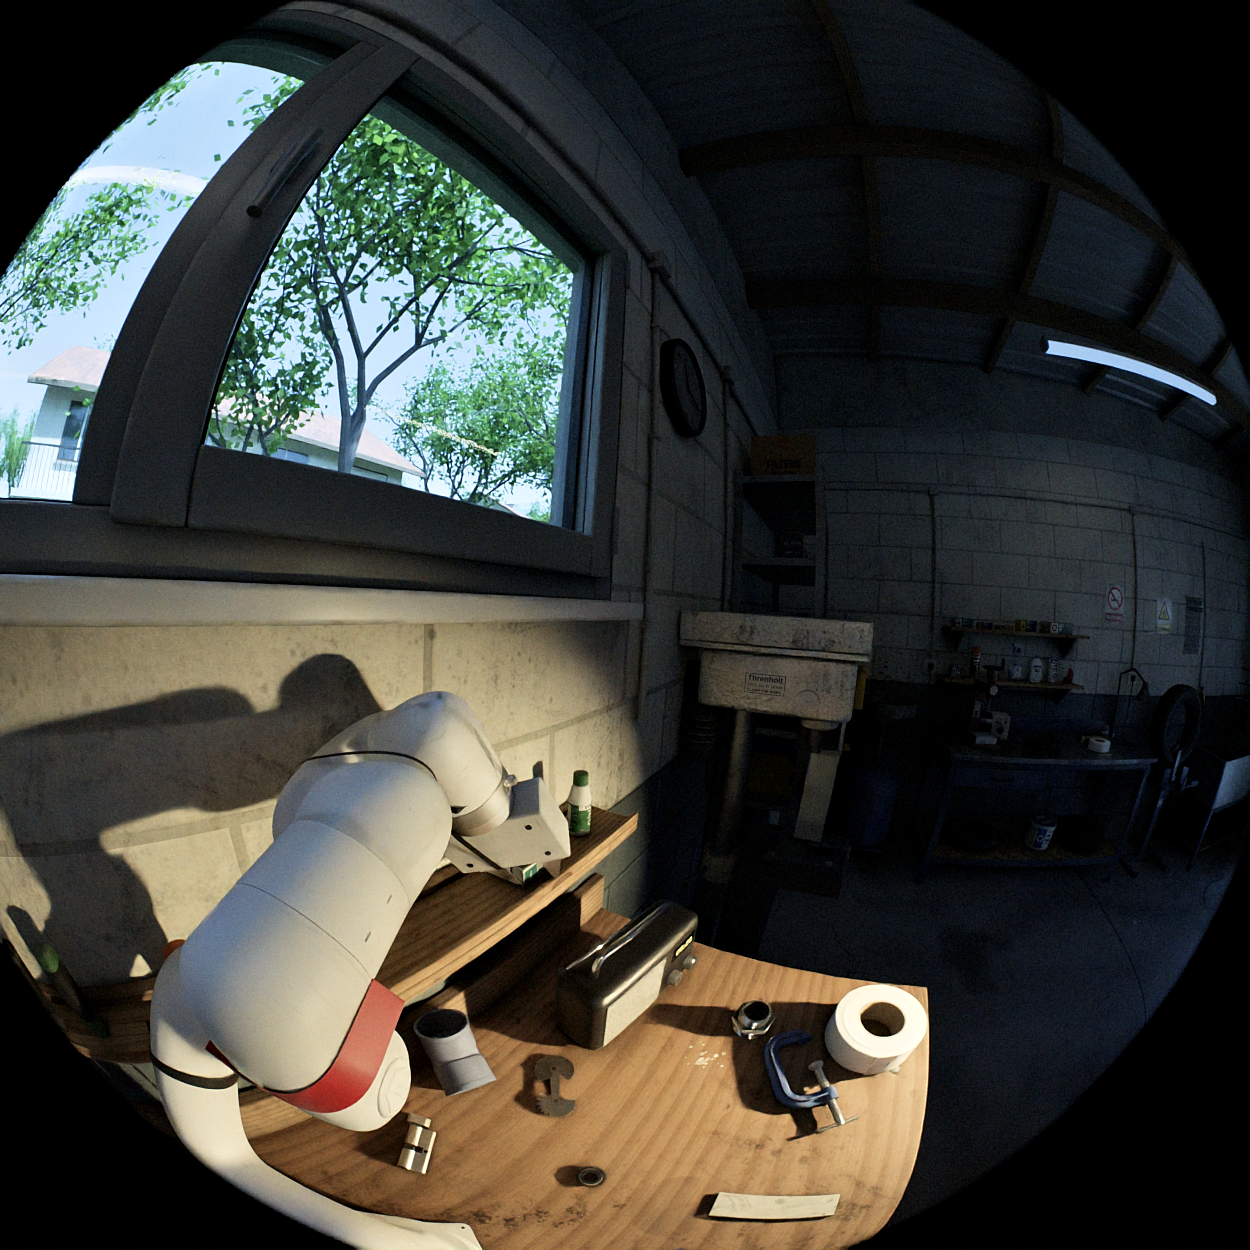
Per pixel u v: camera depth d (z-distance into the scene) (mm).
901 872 1782
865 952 1239
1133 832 1023
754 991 482
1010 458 1815
